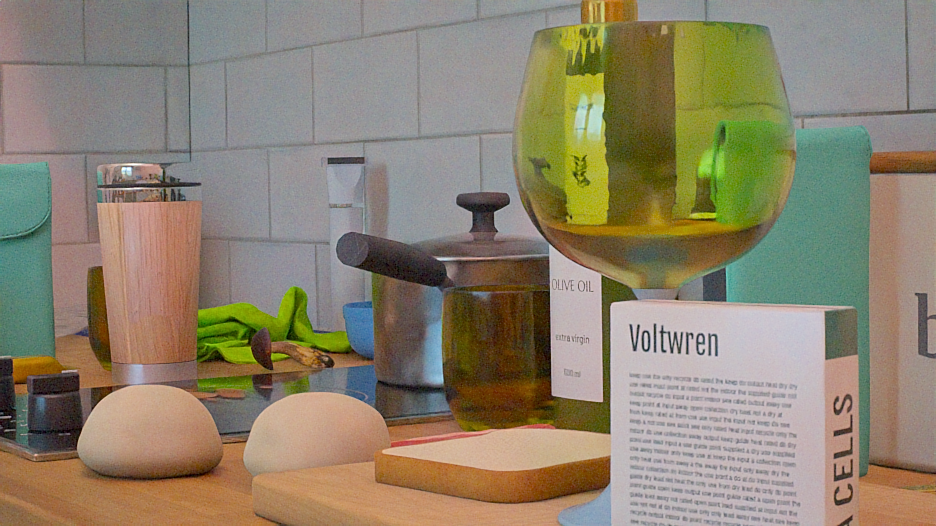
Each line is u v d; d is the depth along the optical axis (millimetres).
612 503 533
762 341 494
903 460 883
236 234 1969
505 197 1291
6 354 1430
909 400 878
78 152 1976
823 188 849
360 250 1056
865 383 867
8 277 1428
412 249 1132
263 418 866
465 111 1588
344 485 773
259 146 1915
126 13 2003
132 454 892
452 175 1610
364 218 1740
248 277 1950
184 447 900
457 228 1607
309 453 846
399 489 761
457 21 1592
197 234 1369
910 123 1160
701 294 1340
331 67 1781
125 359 1353
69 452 974
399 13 1672
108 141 1996
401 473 765
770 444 493
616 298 970
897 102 1168
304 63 1826
